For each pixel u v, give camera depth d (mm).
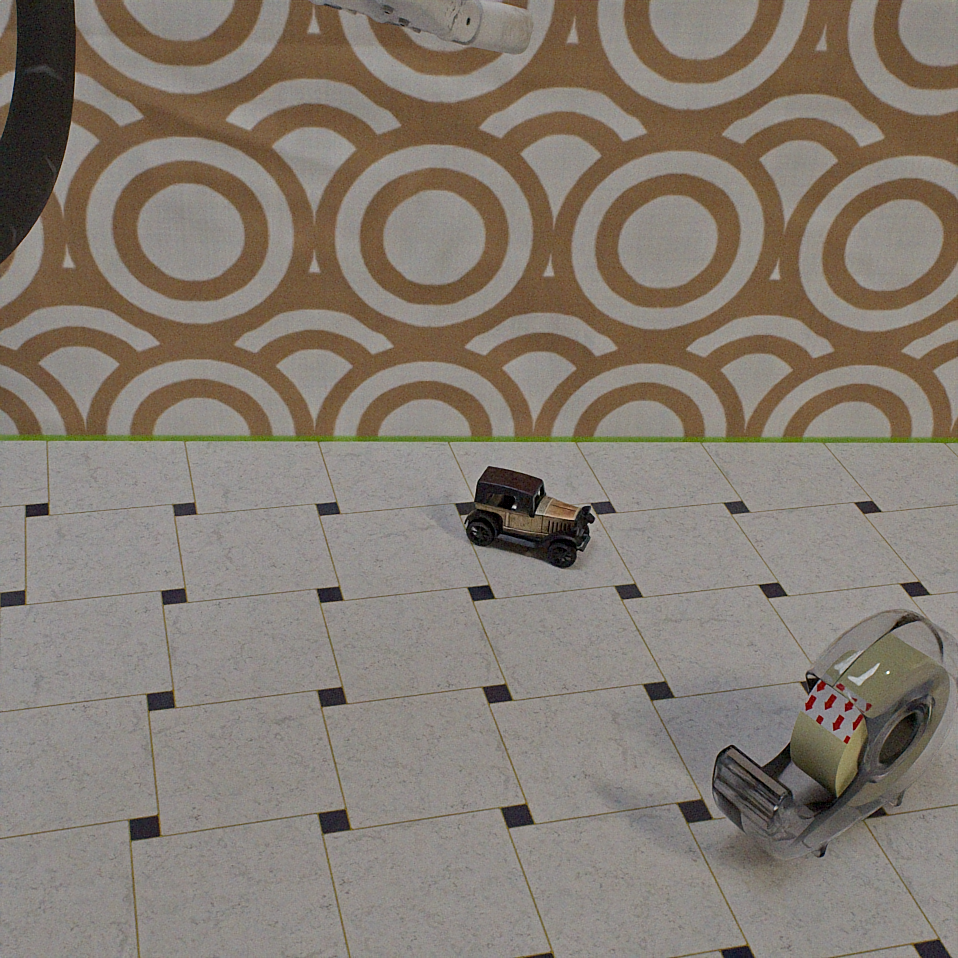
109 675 529
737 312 656
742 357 670
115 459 648
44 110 166
